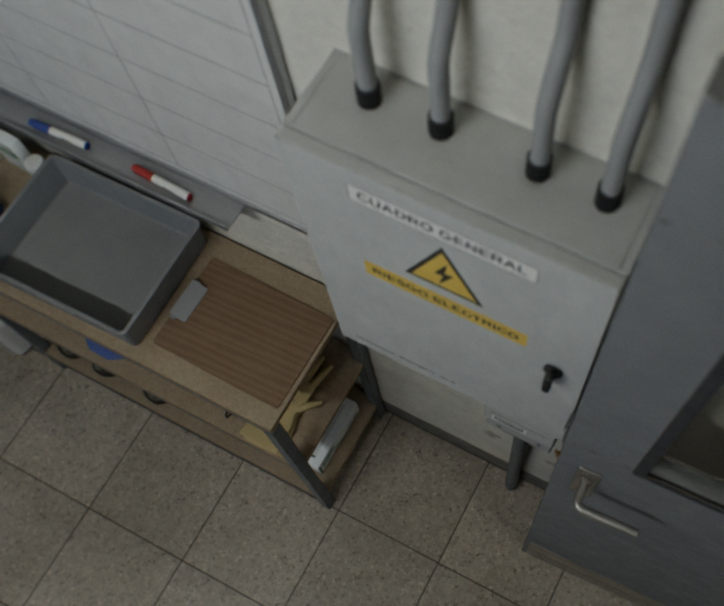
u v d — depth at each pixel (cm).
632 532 144.9
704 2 74.6
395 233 109.9
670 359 94.1
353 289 135.8
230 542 247.4
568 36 82.1
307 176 107.8
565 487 161.9
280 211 159.7
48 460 256.6
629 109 84.3
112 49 134.9
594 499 160.2
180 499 252.0
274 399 176.4
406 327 139.4
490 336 125.1
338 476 254.3
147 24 122.6
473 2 88.5
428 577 243.5
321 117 103.6
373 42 102.7
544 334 115.0
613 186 93.8
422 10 93.4
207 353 180.2
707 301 79.9
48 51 147.3
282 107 124.7
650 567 189.8
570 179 100.2
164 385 214.2
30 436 259.3
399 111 103.8
